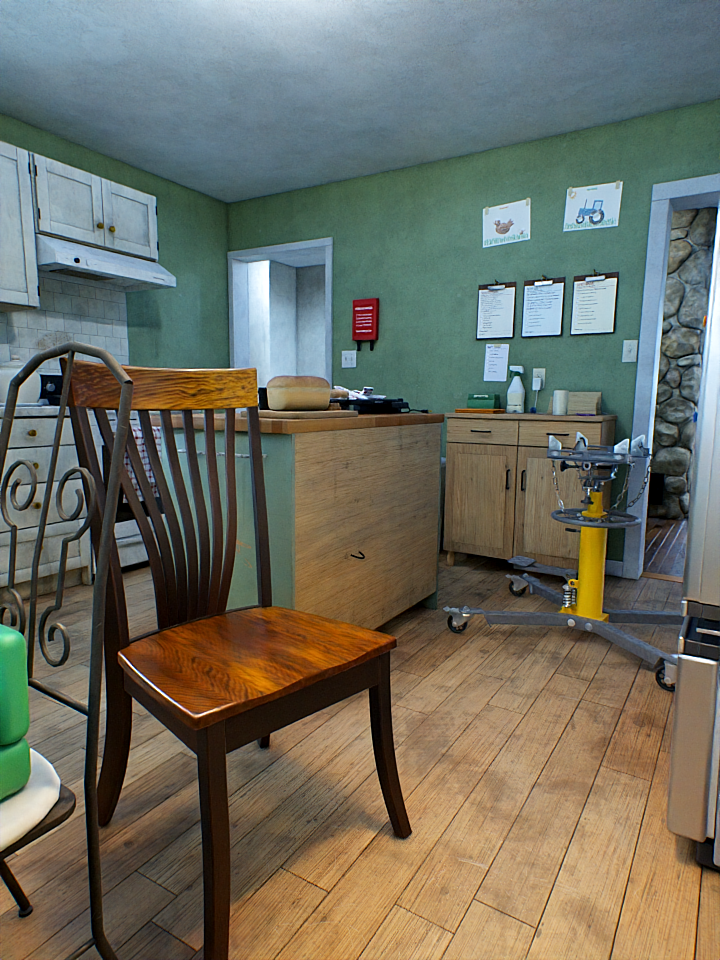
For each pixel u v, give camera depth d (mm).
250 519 1997
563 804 1544
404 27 2462
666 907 1250
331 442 2060
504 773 1663
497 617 2578
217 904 1089
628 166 3268
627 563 3462
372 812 1501
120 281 3801
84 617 2774
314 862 1343
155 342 4218
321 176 4089
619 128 3272
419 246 3918
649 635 2644
